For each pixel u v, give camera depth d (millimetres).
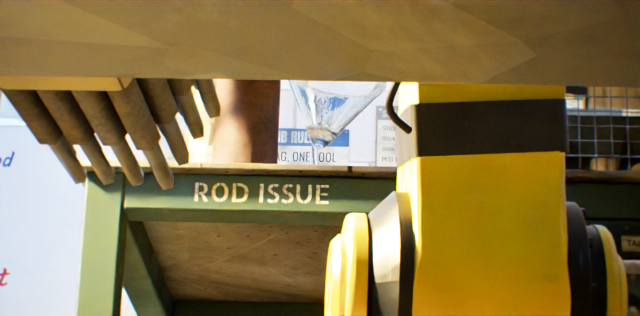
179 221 1399
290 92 4290
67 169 273
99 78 220
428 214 1037
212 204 1373
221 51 195
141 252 1498
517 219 1040
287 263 1620
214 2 179
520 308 1019
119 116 245
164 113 252
